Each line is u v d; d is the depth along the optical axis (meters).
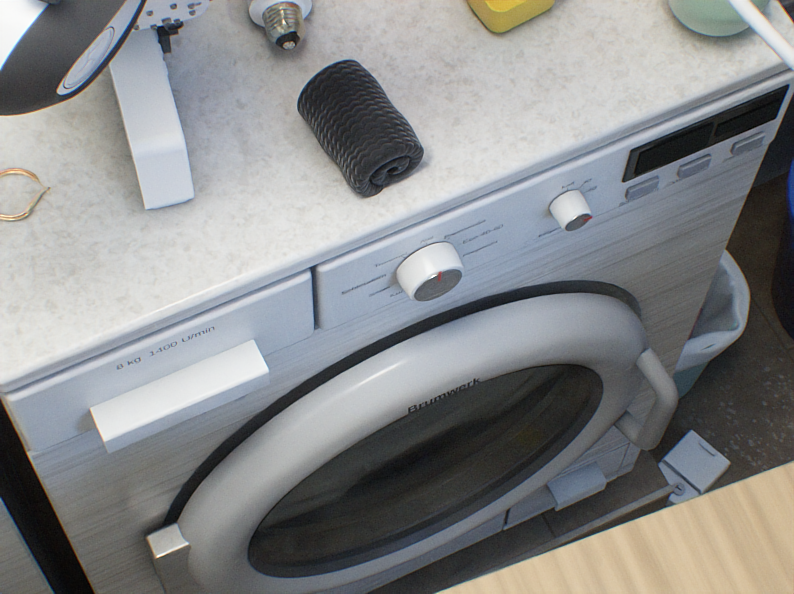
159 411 1.114
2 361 1.037
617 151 1.150
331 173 1.102
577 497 1.787
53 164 1.101
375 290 1.162
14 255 1.070
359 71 1.089
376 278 1.147
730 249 2.225
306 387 1.287
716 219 1.355
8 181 1.095
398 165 1.079
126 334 1.054
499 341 1.269
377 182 1.085
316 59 1.142
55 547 1.867
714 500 1.067
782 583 1.043
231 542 1.337
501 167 1.107
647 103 1.132
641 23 1.161
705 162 1.225
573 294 1.327
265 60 1.141
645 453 1.932
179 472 1.291
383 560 1.589
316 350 1.213
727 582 1.043
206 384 1.124
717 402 2.126
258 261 1.072
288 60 1.142
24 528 1.362
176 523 1.359
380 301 1.182
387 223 1.090
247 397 1.228
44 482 1.192
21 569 1.312
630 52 1.150
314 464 1.272
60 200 1.089
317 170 1.103
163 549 1.349
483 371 1.272
